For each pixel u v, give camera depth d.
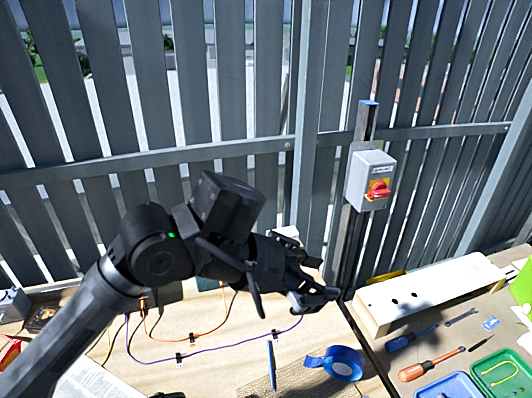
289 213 1.245
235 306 0.863
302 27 0.825
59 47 0.697
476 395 0.675
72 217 0.951
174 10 0.739
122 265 0.269
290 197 1.203
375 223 1.453
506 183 1.665
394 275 1.390
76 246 1.012
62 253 1.007
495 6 1.019
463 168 1.456
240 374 0.694
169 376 0.680
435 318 0.878
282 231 0.955
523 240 1.522
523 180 1.731
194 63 0.830
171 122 0.900
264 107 0.971
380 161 0.770
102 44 0.726
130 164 0.897
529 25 1.112
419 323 0.865
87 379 0.654
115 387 0.647
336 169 2.600
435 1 0.940
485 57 1.130
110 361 0.699
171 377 0.678
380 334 0.813
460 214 1.666
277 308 0.862
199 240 0.270
